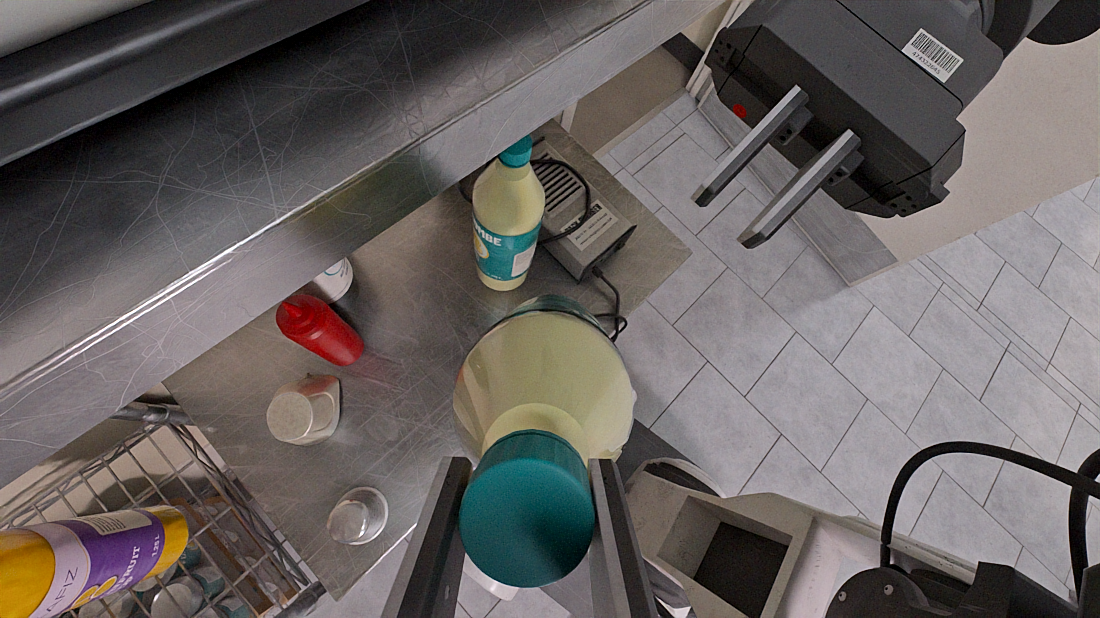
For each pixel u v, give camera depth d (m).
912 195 0.192
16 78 0.097
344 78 0.152
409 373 0.641
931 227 1.268
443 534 0.100
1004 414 1.536
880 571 0.347
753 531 0.489
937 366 1.553
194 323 0.137
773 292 1.536
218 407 0.585
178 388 0.584
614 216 0.711
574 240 0.683
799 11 0.182
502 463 0.105
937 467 1.423
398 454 0.603
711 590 0.490
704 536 0.543
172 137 0.134
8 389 0.107
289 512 0.560
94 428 0.586
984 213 1.147
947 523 1.366
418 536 0.099
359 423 0.608
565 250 0.685
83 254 0.119
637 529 0.580
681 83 1.793
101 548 0.437
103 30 0.104
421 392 0.635
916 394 1.500
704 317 1.456
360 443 0.600
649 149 1.651
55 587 0.389
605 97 1.698
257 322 0.628
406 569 0.090
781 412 1.392
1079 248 1.880
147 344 0.130
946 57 0.181
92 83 0.104
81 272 0.117
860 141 0.188
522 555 0.106
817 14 0.182
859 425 1.424
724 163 0.192
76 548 0.413
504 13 0.175
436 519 0.104
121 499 0.773
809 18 0.182
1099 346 1.716
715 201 1.624
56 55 0.100
